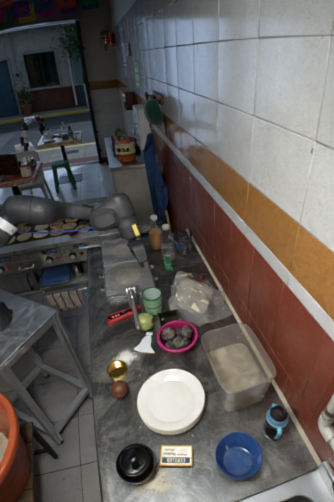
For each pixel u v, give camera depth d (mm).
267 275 992
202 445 932
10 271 1894
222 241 1370
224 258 1392
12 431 1088
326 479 817
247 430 970
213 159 1264
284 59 657
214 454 910
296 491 818
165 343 1207
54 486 1552
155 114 1960
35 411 1487
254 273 1092
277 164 795
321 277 712
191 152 1564
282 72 677
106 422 989
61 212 1168
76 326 2532
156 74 2002
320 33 528
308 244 736
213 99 1122
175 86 1606
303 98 631
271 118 772
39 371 2035
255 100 829
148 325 1273
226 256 1358
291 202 769
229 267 1352
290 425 980
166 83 1789
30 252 1866
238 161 1028
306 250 749
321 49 539
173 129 1847
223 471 817
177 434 961
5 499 1051
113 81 5265
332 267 665
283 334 965
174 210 2355
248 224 1055
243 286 1227
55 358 2266
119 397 1034
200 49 1133
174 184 2153
